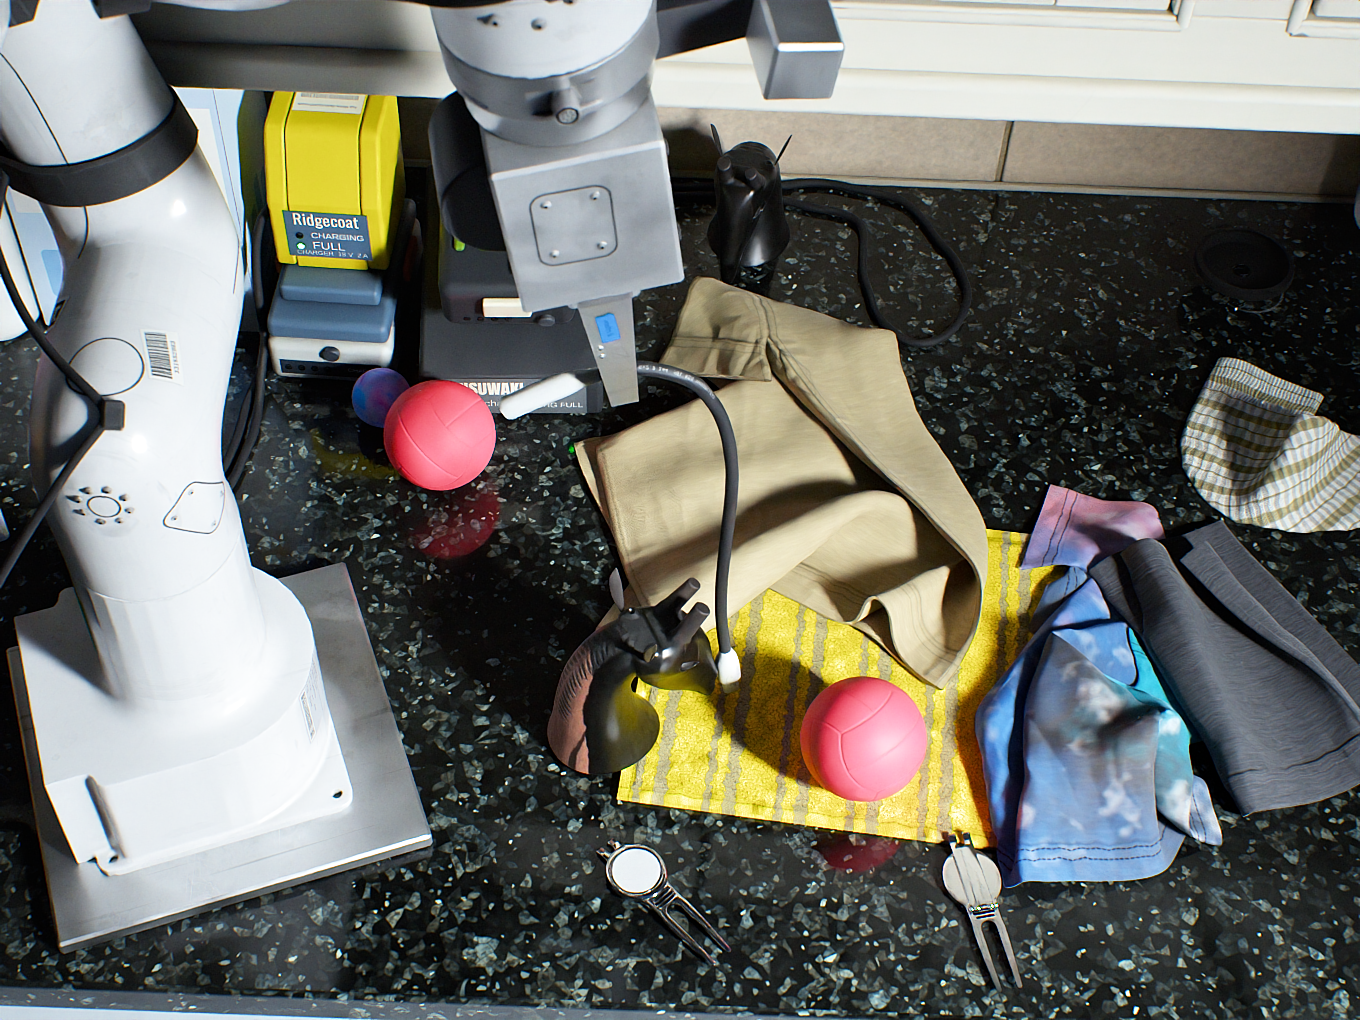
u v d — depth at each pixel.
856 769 0.974
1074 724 1.021
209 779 0.941
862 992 0.953
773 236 1.277
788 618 1.091
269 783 0.969
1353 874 1.002
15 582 1.097
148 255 0.848
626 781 1.021
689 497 1.127
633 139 0.681
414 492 1.147
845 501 1.098
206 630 0.895
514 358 1.161
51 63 0.797
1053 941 0.973
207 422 0.829
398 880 0.984
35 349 1.212
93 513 0.811
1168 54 0.855
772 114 1.293
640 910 0.977
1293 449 1.138
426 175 1.209
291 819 0.987
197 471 0.825
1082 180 1.329
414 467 1.111
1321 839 1.015
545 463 1.164
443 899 0.978
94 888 0.965
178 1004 0.956
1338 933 0.980
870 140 1.308
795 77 0.661
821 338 1.193
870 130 1.301
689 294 1.228
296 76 0.869
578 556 1.120
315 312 1.170
